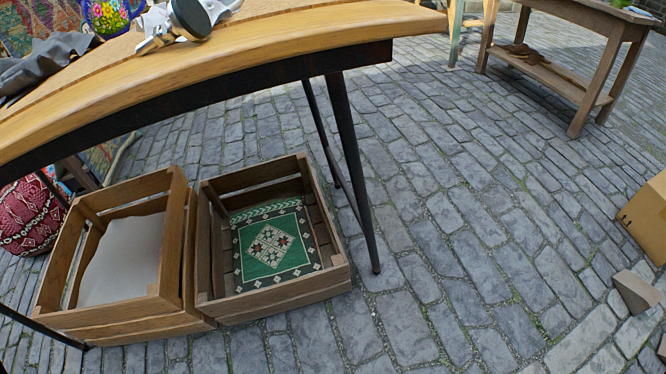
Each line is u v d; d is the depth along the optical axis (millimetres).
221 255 838
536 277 687
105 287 573
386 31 195
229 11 237
